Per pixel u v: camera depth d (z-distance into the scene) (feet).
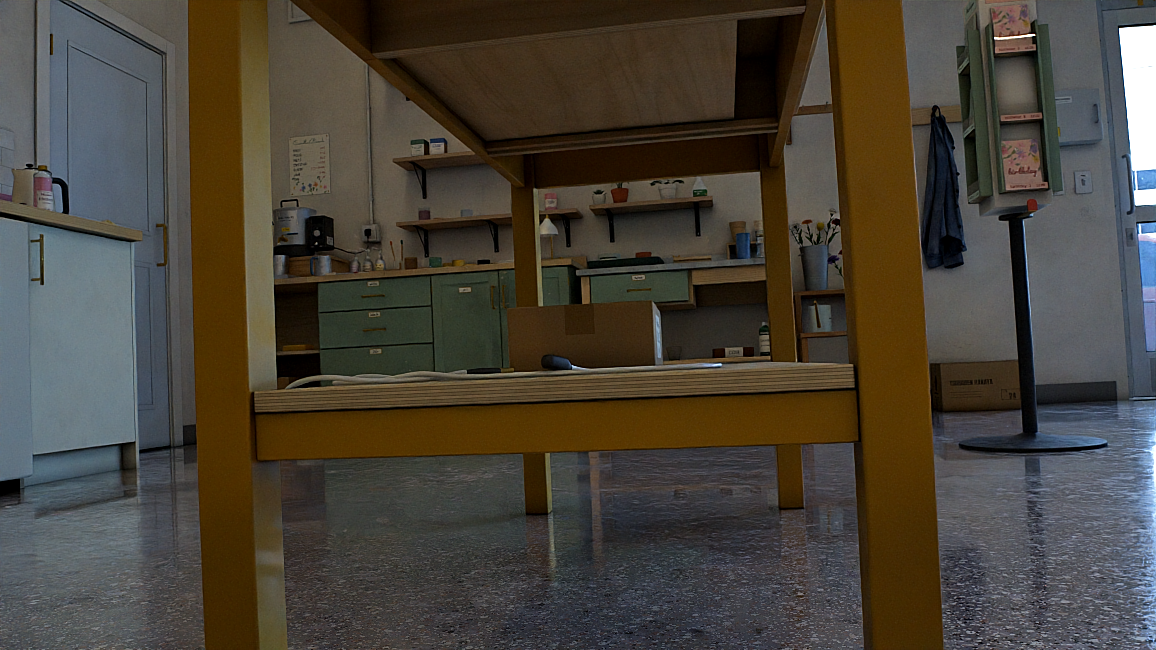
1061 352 14.774
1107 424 10.427
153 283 14.167
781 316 5.854
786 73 4.173
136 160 13.880
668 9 3.280
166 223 14.558
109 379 10.359
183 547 5.379
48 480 9.548
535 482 6.094
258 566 2.331
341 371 15.211
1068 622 3.086
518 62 3.848
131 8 13.874
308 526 5.988
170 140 14.707
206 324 2.361
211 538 2.336
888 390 2.058
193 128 2.390
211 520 2.338
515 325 4.714
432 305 15.037
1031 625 3.082
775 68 4.831
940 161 14.697
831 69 2.225
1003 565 3.967
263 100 2.492
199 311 2.366
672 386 2.157
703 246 15.870
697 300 15.755
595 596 3.826
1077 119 14.547
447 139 16.762
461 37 3.414
